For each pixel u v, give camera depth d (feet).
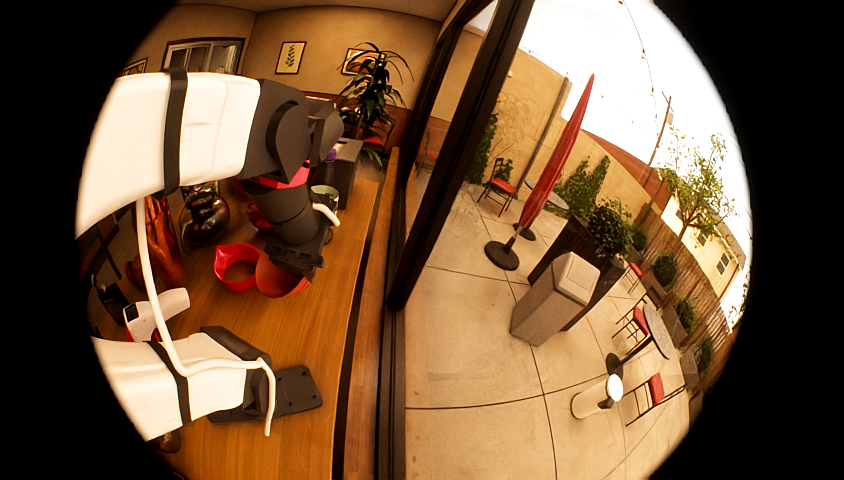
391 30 8.583
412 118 11.552
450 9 6.166
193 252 1.132
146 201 0.488
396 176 9.236
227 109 0.222
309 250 0.812
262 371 0.536
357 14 7.719
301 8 6.771
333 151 1.314
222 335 0.530
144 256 0.187
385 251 5.559
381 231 6.119
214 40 4.590
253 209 1.351
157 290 0.760
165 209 0.645
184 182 0.209
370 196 2.436
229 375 0.382
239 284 1.054
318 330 1.147
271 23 6.970
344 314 1.288
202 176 0.240
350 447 2.084
